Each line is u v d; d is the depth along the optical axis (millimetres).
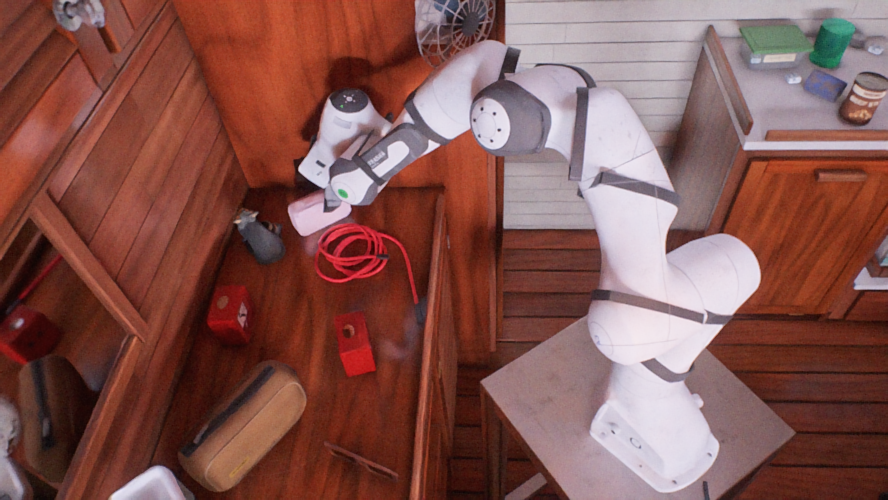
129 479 1035
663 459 967
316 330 1255
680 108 2051
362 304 1290
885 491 1798
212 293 1333
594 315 798
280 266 1370
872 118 1567
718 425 1055
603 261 823
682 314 771
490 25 1106
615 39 1872
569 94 841
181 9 1176
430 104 962
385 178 1065
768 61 1696
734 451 1024
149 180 1098
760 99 1642
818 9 1755
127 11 570
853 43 1766
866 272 1988
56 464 844
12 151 433
